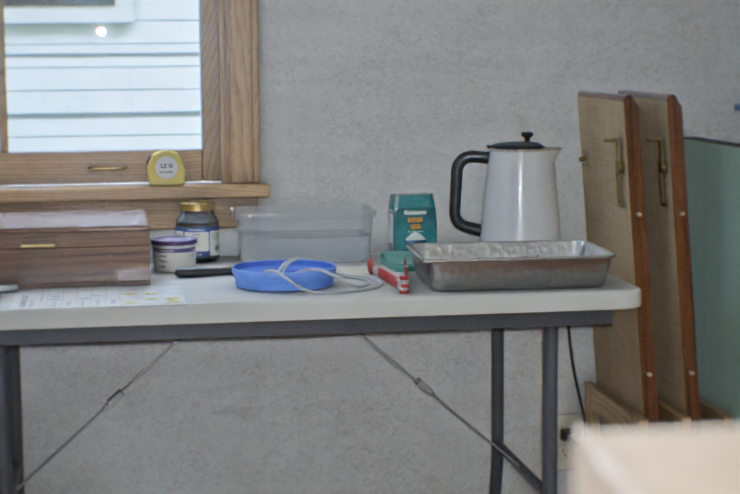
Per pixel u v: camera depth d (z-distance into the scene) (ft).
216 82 11.045
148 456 11.159
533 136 11.315
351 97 11.092
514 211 10.586
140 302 9.081
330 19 11.011
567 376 11.548
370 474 11.411
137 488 11.173
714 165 10.663
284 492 11.332
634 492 1.291
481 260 9.322
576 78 11.314
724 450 1.377
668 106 10.230
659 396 10.969
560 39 11.266
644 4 11.328
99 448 11.102
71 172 10.966
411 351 11.356
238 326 9.181
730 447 1.384
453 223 10.813
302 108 11.050
